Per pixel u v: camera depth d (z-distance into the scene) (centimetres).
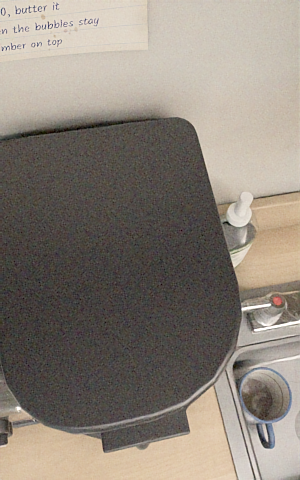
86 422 29.4
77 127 43.8
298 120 50.6
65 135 38.6
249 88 44.0
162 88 41.4
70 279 33.3
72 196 36.2
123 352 31.3
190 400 30.4
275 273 70.1
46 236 34.7
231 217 53.5
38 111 40.8
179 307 32.9
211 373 31.1
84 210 35.7
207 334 32.1
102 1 32.1
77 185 36.7
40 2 31.2
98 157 37.9
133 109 43.2
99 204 36.0
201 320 32.5
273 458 73.2
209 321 32.5
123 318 32.3
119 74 38.8
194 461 58.8
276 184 63.5
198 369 31.1
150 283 33.5
